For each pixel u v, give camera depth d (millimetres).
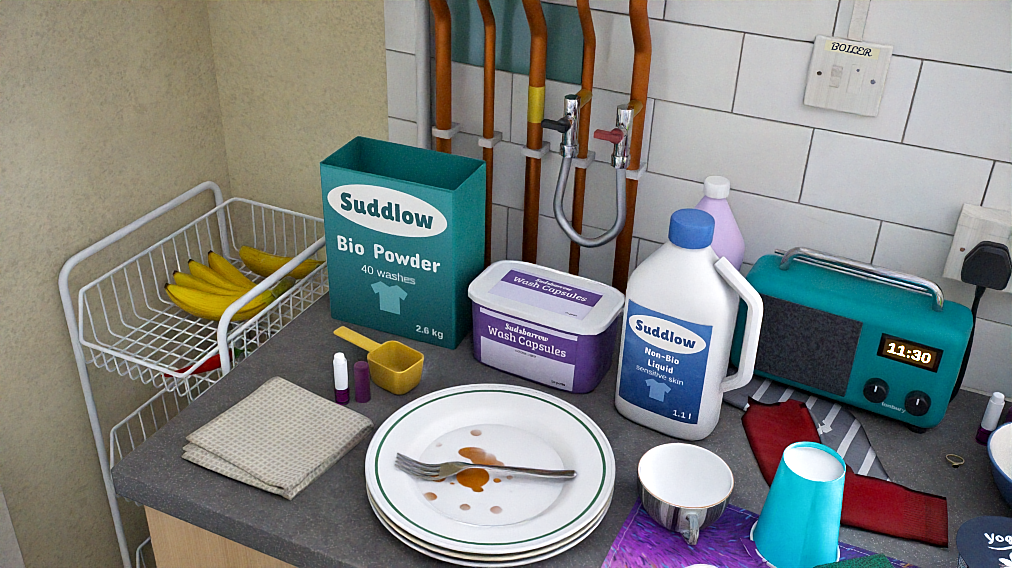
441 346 1334
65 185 1374
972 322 1165
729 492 1026
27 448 1429
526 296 1255
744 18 1192
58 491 1506
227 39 1555
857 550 1041
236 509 1067
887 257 1252
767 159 1260
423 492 1061
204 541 1161
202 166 1621
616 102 1313
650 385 1165
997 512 1098
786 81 1205
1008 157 1138
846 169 1223
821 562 1003
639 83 1246
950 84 1129
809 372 1227
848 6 1136
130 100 1445
